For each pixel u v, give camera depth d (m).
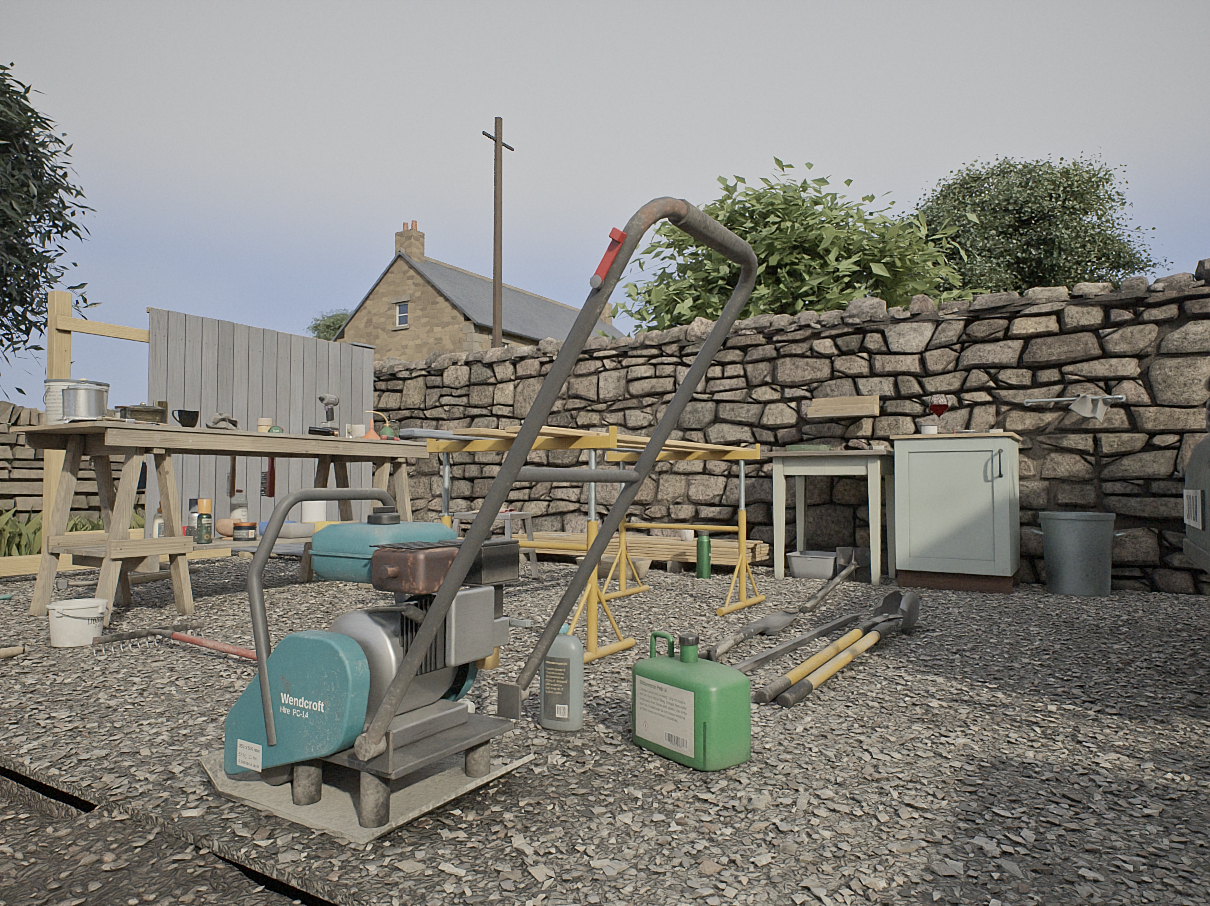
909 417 4.885
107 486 3.552
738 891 1.096
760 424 5.451
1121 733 1.806
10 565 4.399
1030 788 1.475
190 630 2.988
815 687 2.124
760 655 2.444
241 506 3.939
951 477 4.161
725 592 4.038
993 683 2.247
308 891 1.129
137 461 3.182
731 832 1.287
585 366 6.199
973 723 1.849
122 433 3.083
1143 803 1.406
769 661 2.488
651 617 3.278
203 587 4.210
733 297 1.295
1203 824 1.332
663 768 1.565
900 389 4.912
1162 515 4.186
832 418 5.193
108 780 1.487
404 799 1.375
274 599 3.808
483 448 2.730
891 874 1.147
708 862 1.160
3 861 1.272
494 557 1.410
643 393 5.899
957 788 1.461
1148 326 4.255
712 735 1.535
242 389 6.297
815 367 5.207
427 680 1.394
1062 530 4.047
